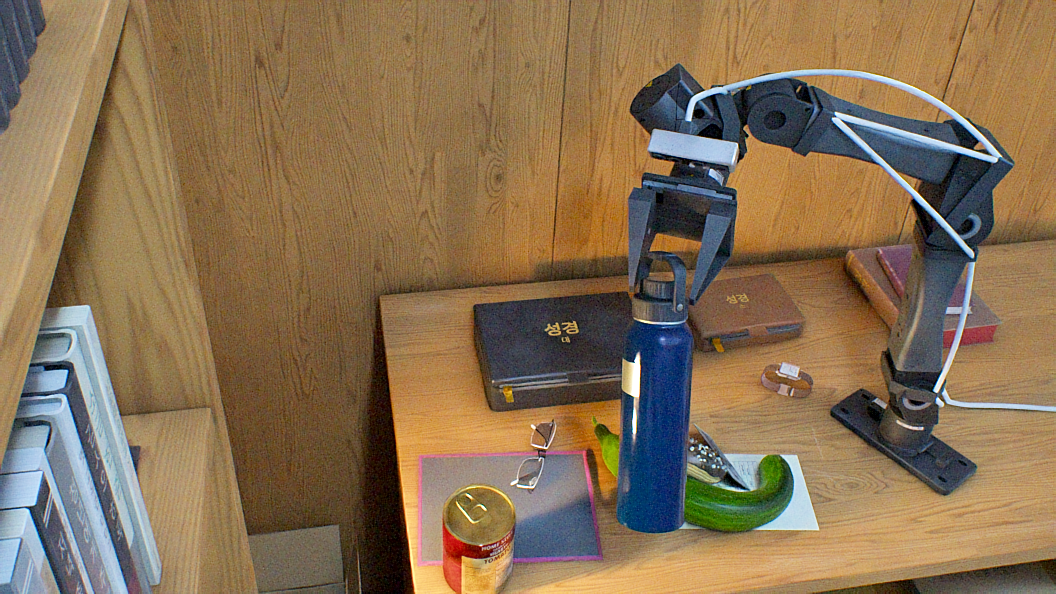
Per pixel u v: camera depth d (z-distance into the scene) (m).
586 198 1.609
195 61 1.360
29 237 0.326
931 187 1.189
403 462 1.355
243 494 1.864
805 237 1.741
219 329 1.631
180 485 0.637
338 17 1.359
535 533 1.267
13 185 0.349
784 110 1.100
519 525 1.276
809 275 1.717
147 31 0.543
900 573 1.262
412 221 1.575
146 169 0.580
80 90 0.405
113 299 0.629
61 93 0.401
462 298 1.631
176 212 0.600
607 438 1.351
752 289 1.614
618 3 1.421
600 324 1.497
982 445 1.423
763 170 1.639
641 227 1.091
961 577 1.639
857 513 1.318
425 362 1.510
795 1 1.469
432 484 1.322
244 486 1.852
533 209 1.603
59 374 0.443
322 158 1.481
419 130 1.483
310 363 1.708
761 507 1.264
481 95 1.467
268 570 1.858
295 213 1.528
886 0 1.495
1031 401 1.497
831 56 1.535
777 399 1.478
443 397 1.454
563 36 1.435
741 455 1.388
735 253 1.733
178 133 1.417
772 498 1.276
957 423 1.455
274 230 1.539
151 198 0.592
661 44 1.471
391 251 1.601
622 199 1.623
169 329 0.650
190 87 1.380
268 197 1.503
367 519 1.967
